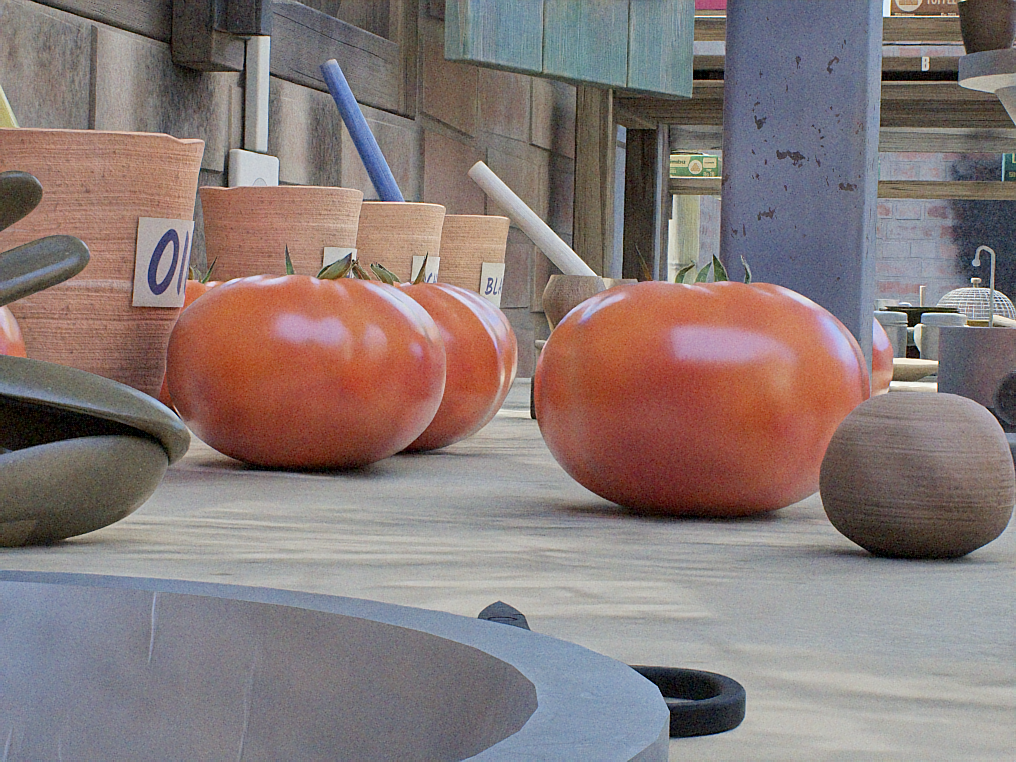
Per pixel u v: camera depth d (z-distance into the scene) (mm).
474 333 821
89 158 741
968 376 812
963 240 10824
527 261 2527
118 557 488
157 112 1462
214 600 159
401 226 1262
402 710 142
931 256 10861
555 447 609
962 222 10823
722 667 360
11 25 1257
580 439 598
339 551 506
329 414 712
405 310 733
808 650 377
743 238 825
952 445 512
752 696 330
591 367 591
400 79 2014
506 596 436
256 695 153
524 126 2498
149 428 503
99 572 461
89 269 746
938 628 412
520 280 2497
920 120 2764
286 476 713
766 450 584
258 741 151
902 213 10884
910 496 513
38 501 489
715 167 4540
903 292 10893
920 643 392
